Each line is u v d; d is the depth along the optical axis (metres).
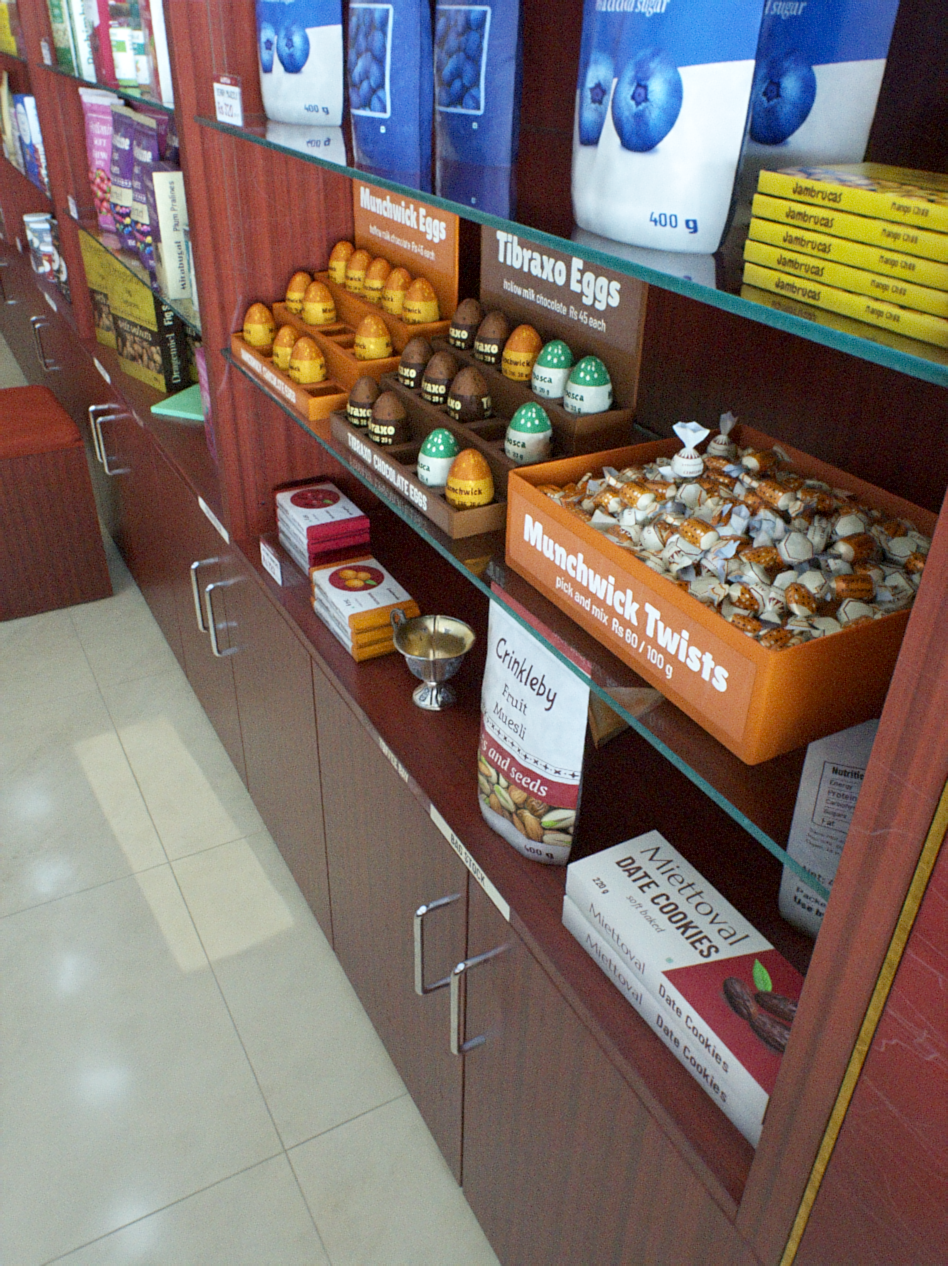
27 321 3.412
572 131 1.146
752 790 1.066
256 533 1.552
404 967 1.275
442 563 1.486
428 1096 1.321
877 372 0.859
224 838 1.903
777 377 0.961
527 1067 0.982
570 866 0.873
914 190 0.449
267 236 1.349
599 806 1.041
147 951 1.674
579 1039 0.858
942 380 0.414
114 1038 1.534
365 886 1.346
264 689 1.595
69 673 2.357
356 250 1.385
